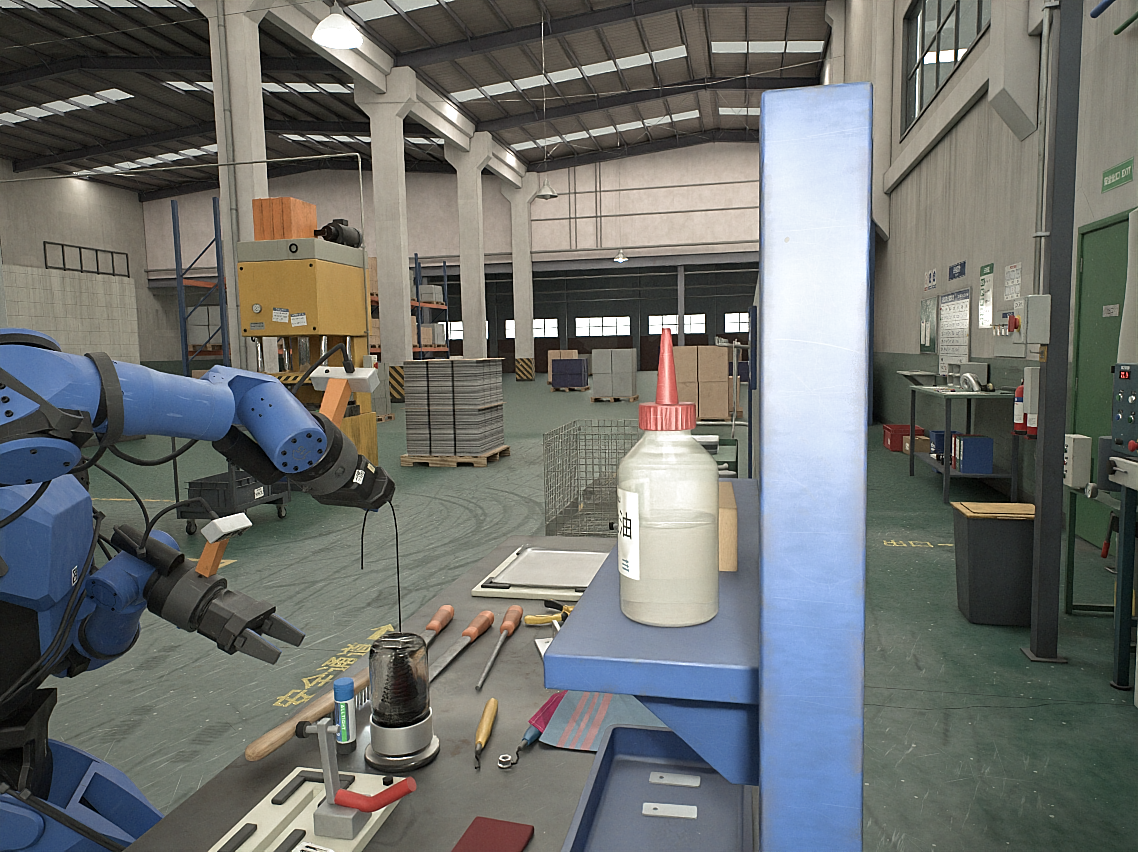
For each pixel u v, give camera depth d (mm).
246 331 7714
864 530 302
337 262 7898
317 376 1060
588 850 817
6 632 976
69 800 1140
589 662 447
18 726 1027
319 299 7553
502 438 10139
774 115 294
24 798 1017
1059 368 3253
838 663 309
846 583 305
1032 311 3227
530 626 1491
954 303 8565
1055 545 3323
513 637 1436
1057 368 3255
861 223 291
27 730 1037
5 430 678
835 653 309
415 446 9434
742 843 818
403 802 919
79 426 711
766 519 309
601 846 824
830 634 308
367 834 843
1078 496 5433
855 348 296
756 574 598
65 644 1093
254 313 7680
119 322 12914
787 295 299
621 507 498
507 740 1059
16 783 1052
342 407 1043
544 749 1033
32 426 685
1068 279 3214
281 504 6566
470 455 9292
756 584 574
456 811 899
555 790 937
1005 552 3737
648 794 917
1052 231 3209
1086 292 5306
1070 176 3177
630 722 1097
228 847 810
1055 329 3242
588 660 447
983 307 7580
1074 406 5475
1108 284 4986
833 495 303
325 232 7998
